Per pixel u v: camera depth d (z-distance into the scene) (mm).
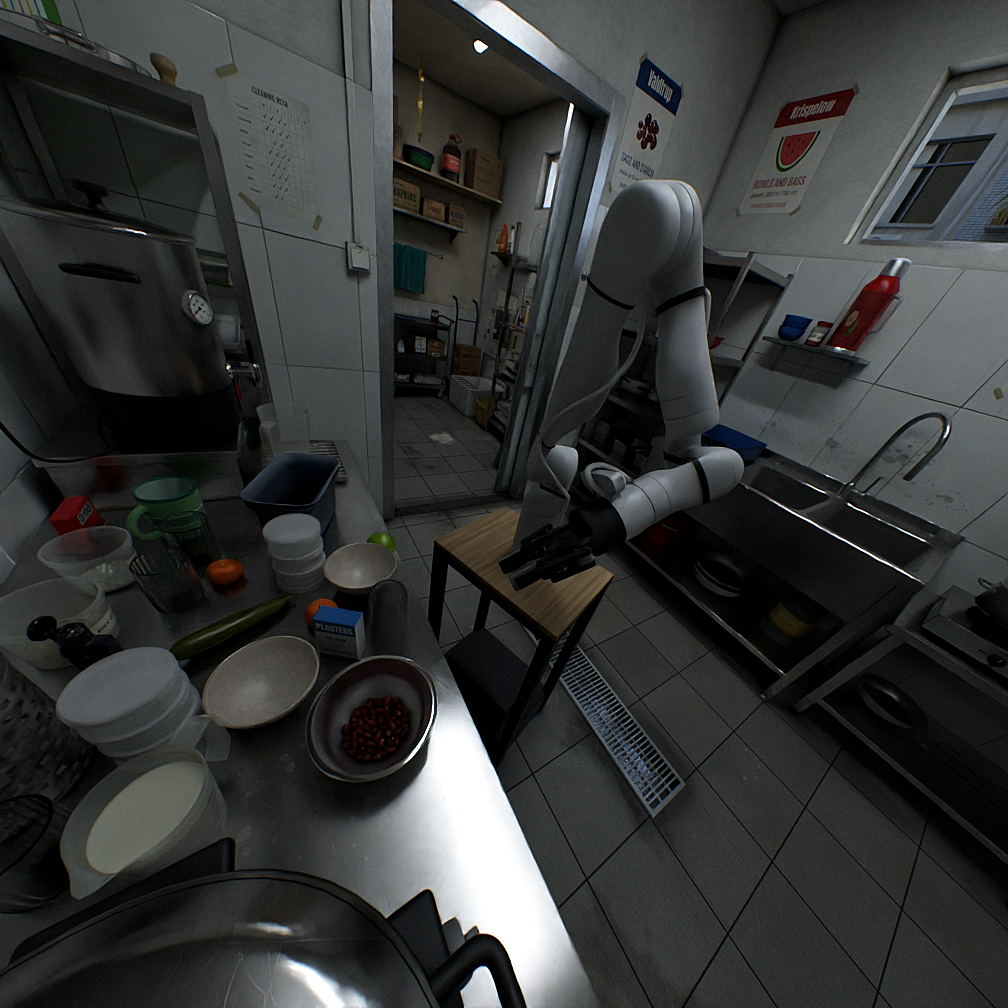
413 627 635
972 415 1356
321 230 1242
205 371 711
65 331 589
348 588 605
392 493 2058
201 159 1023
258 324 1305
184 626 548
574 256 1786
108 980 148
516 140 3281
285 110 1048
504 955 191
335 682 470
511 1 1159
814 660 1437
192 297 645
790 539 1424
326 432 1660
